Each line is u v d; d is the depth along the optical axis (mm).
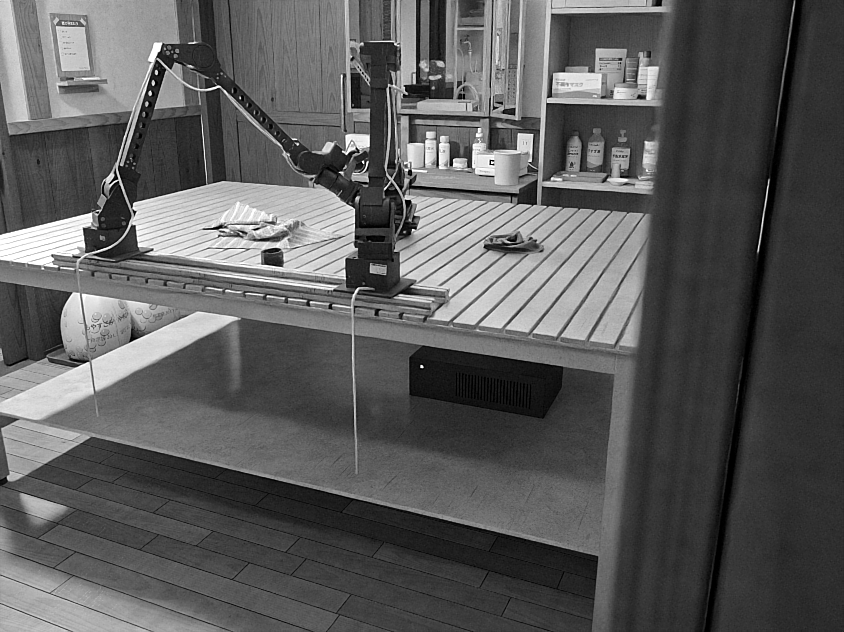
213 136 4093
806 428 143
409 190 3224
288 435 2187
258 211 2445
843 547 147
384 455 2081
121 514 2228
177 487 2366
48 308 3337
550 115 3060
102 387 2492
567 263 2030
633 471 162
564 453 2094
